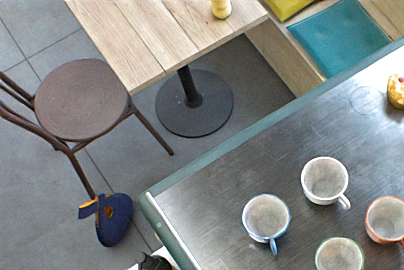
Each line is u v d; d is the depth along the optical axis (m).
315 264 0.844
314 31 2.086
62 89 2.011
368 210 0.870
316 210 0.932
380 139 0.971
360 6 2.141
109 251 2.318
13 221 2.336
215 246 0.909
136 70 1.717
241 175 0.944
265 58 2.577
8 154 2.416
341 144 0.966
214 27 1.769
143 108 2.498
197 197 0.930
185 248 0.873
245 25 1.776
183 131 2.458
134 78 1.709
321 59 2.057
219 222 0.920
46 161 2.413
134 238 2.336
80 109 1.993
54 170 2.403
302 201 0.935
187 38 1.754
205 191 0.934
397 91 0.952
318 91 0.994
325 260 0.900
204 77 2.531
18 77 2.519
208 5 1.791
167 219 0.918
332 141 0.967
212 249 0.908
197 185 0.936
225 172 0.944
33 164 2.407
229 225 0.919
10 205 2.354
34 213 2.349
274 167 0.950
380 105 0.989
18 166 2.403
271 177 0.945
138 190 2.393
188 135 2.456
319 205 0.935
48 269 2.288
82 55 2.560
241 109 2.514
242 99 2.527
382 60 1.014
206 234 0.914
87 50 2.568
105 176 2.405
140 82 1.706
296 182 0.944
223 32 1.765
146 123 2.138
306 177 0.917
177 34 1.757
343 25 2.097
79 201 2.370
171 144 2.456
